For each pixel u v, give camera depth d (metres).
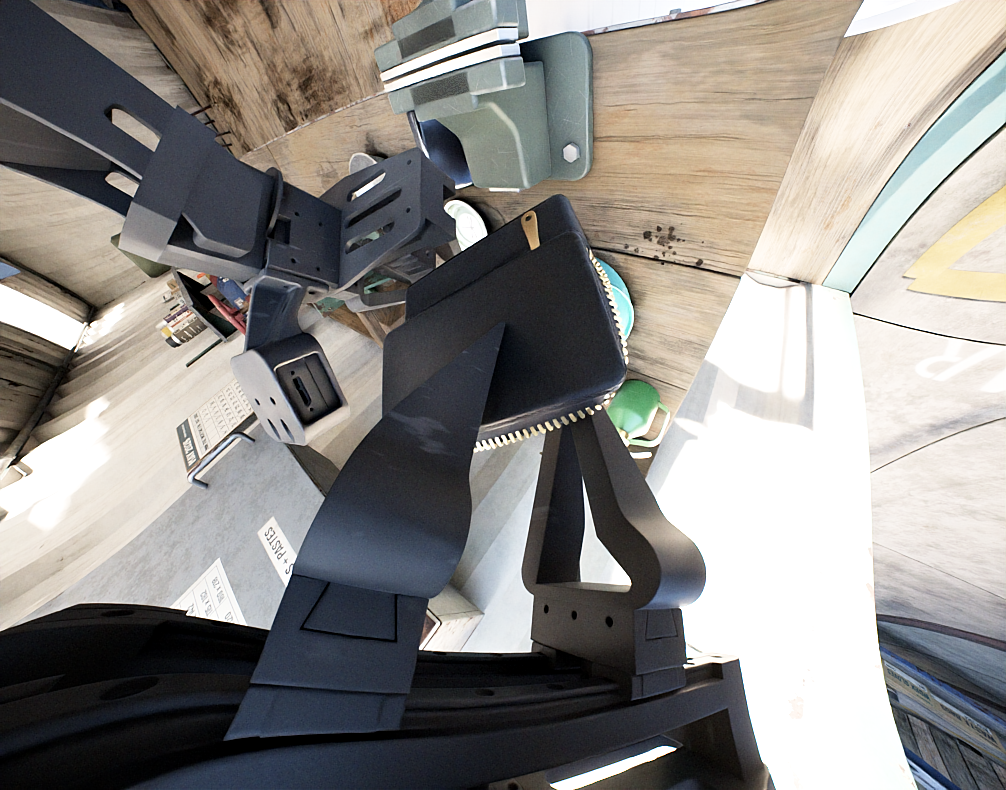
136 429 0.987
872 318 0.817
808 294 0.844
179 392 1.097
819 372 0.652
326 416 0.121
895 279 0.712
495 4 0.145
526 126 0.250
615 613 0.056
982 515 0.979
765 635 0.365
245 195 0.092
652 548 0.055
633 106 0.233
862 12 0.181
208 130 0.078
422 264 0.155
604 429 0.084
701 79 0.193
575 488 0.095
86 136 0.059
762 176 0.214
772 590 0.403
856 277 0.776
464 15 0.156
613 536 0.064
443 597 0.389
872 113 0.549
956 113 0.498
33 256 2.120
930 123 0.517
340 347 1.105
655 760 0.051
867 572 0.381
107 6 2.020
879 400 0.954
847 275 0.790
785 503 0.487
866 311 0.814
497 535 0.547
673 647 0.054
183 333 1.125
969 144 0.511
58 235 2.183
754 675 0.337
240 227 0.092
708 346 0.365
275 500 0.416
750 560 0.454
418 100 0.221
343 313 1.154
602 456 0.076
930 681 1.757
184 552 0.370
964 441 0.850
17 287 1.853
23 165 0.074
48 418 1.155
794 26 0.148
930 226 0.604
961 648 1.626
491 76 0.178
